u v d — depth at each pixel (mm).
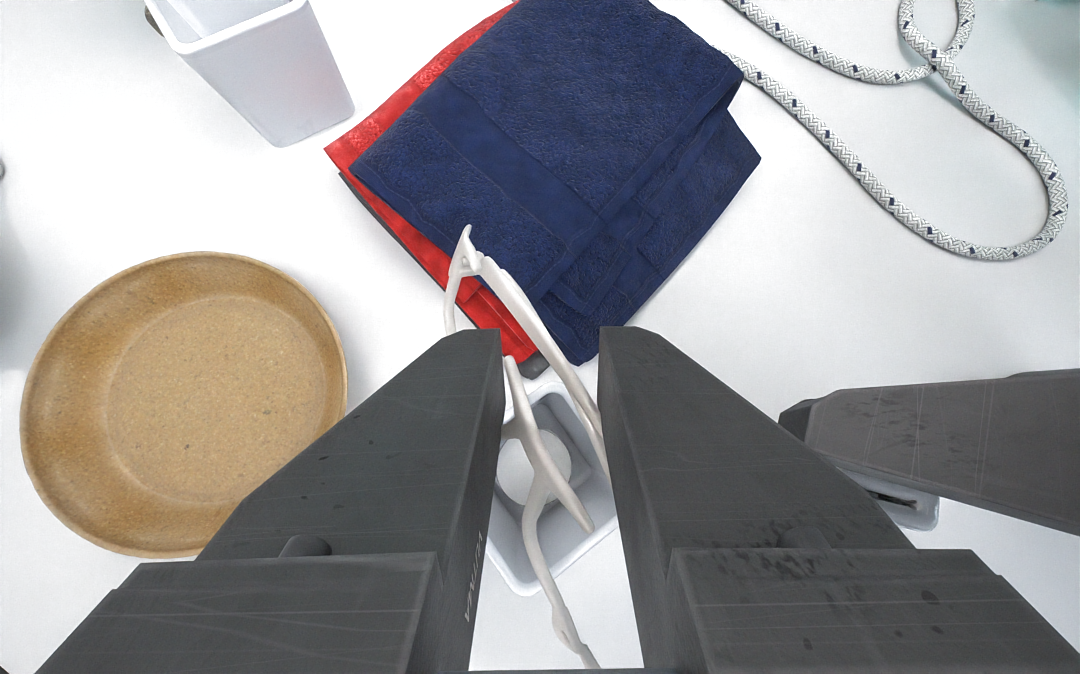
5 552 208
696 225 250
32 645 203
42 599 206
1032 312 281
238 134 254
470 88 217
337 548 56
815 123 282
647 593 62
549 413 229
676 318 259
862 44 306
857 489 64
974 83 309
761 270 269
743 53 295
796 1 307
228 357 228
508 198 216
